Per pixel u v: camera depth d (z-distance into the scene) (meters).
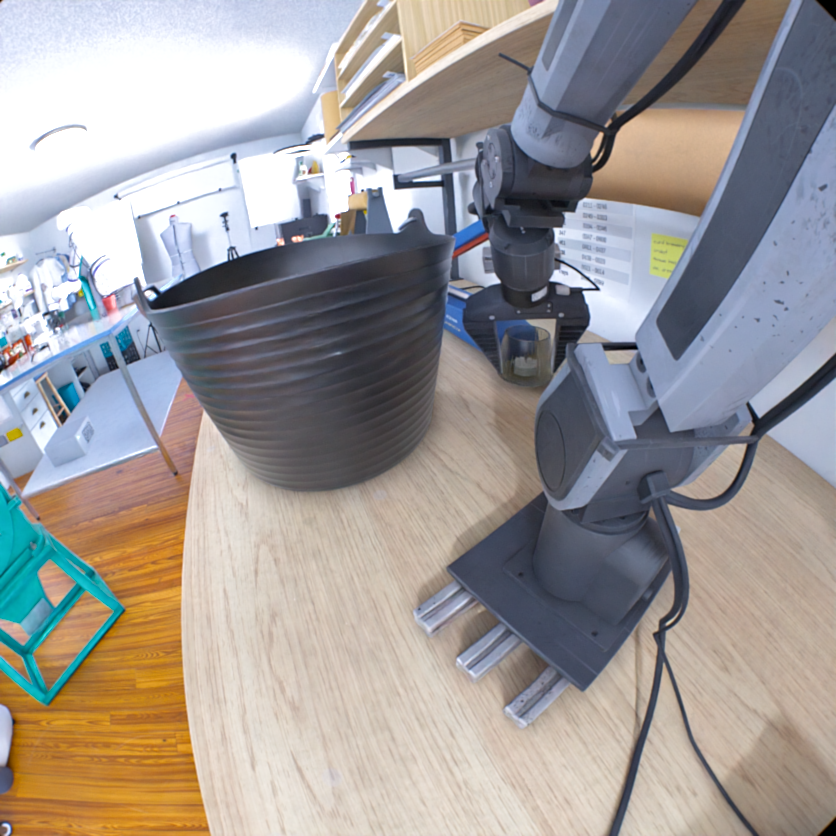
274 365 0.251
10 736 0.383
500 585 0.237
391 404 0.325
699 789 0.087
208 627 0.239
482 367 0.573
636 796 0.102
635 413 0.117
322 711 0.187
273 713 0.183
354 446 0.330
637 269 0.533
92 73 0.593
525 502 0.334
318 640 0.235
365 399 0.301
